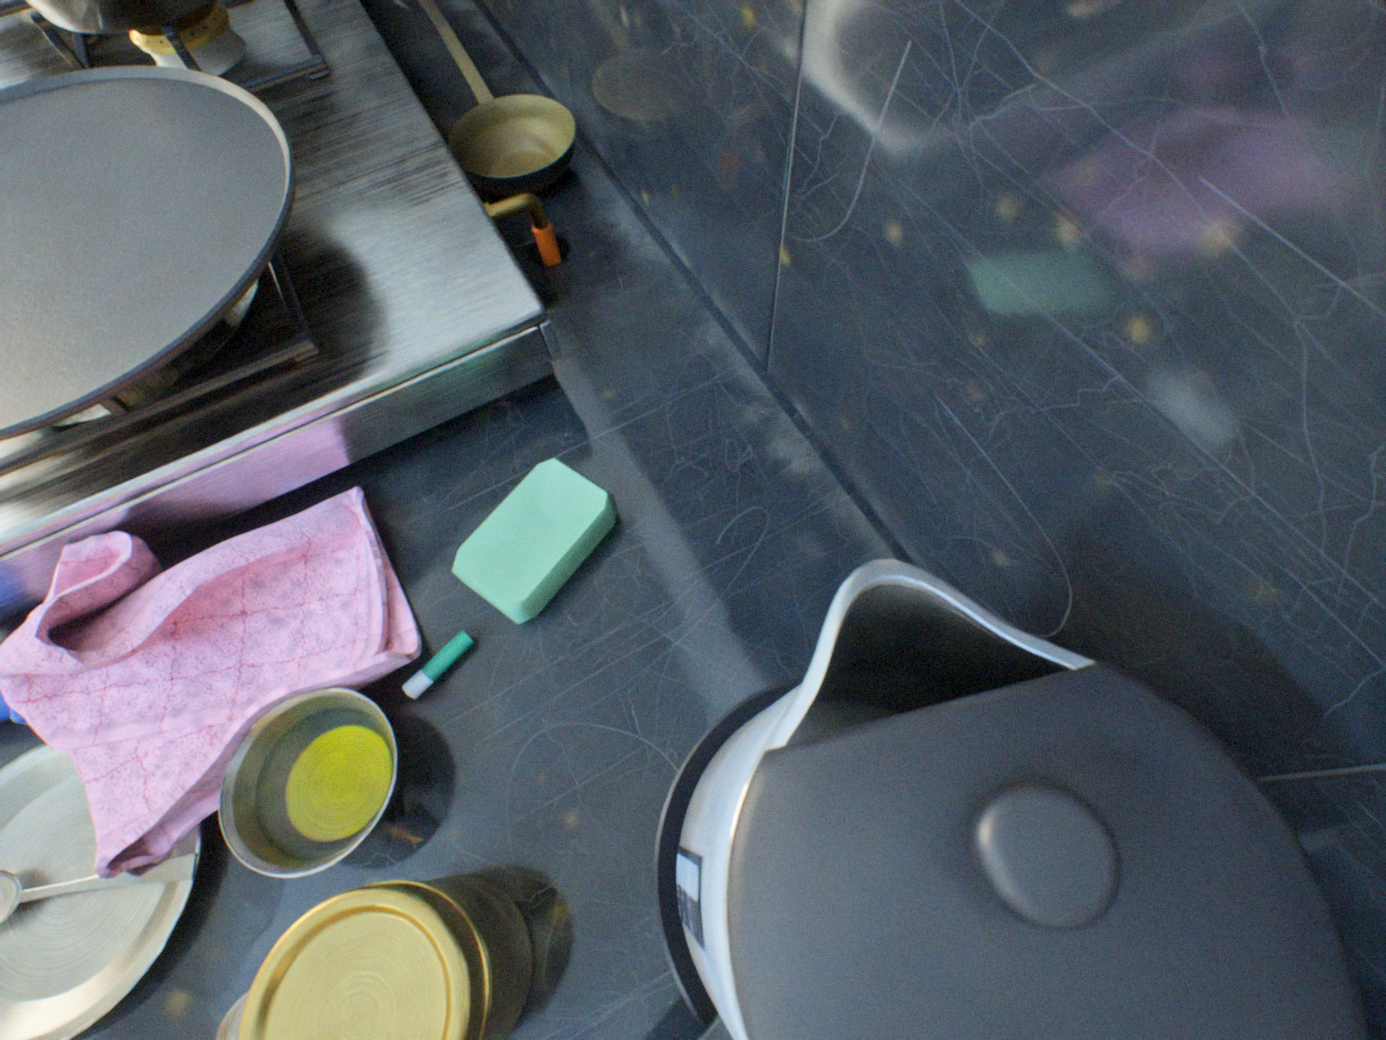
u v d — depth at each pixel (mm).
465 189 430
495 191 529
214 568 353
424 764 355
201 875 335
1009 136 201
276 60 507
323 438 379
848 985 122
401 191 432
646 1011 302
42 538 343
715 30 318
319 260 407
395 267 402
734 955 129
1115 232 185
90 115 391
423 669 367
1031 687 148
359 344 376
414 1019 229
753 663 370
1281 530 181
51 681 347
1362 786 195
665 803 320
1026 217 209
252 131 377
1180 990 118
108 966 319
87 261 335
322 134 463
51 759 356
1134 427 209
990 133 206
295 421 359
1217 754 139
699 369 464
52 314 320
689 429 442
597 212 540
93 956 321
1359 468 157
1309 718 200
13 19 552
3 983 318
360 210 426
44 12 429
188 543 421
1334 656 184
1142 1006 117
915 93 226
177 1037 306
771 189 339
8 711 360
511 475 432
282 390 363
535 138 572
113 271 331
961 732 142
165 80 403
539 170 512
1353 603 173
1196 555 210
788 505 413
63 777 358
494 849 335
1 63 523
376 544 395
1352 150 132
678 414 448
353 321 384
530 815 341
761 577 393
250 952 320
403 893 244
